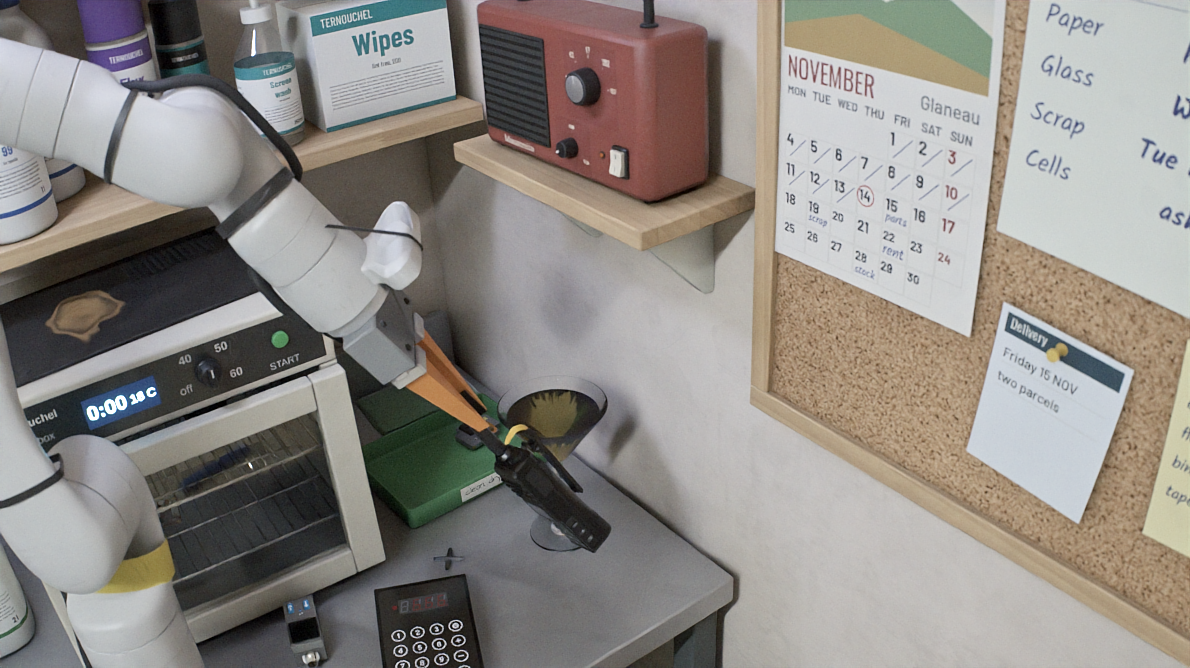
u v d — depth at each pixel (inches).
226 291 37.54
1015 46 23.75
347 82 42.52
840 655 39.03
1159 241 22.13
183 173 25.44
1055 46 22.75
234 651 39.38
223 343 35.64
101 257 41.54
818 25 28.70
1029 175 24.64
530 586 42.25
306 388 37.51
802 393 35.08
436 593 40.24
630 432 46.31
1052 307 25.54
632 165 32.43
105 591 30.02
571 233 44.55
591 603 41.21
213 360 35.53
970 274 27.25
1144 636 25.75
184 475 47.57
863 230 30.04
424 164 53.57
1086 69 22.29
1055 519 27.65
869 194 29.38
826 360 33.52
